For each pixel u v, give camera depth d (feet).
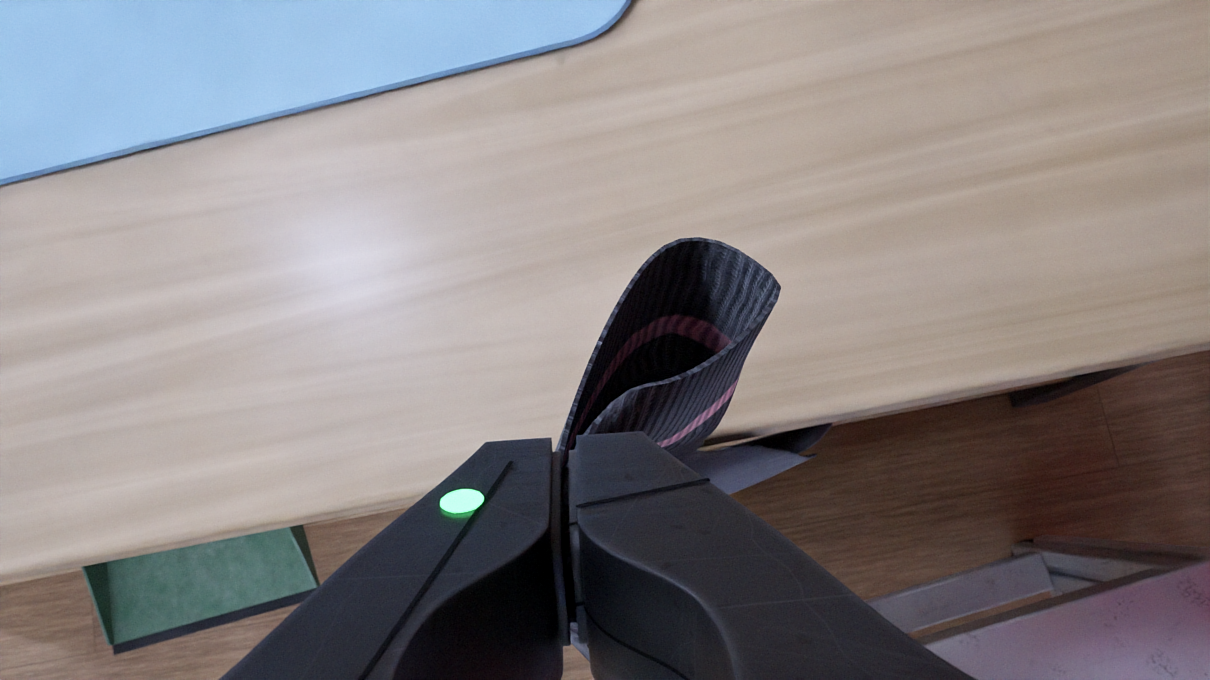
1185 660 2.112
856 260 1.026
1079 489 3.643
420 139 1.124
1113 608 2.150
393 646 0.297
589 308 1.060
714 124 1.074
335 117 1.145
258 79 1.153
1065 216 1.001
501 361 1.065
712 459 0.970
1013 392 3.625
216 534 1.091
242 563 3.245
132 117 1.170
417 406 1.071
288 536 3.237
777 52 1.076
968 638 2.184
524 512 0.361
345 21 1.148
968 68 1.041
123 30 1.192
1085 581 2.862
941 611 3.222
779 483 3.810
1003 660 2.166
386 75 1.129
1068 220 1.000
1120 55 1.020
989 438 3.720
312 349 1.101
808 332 1.021
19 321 1.163
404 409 1.073
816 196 1.043
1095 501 3.628
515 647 0.348
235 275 1.130
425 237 1.103
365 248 1.112
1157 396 3.655
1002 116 1.028
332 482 1.072
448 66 1.119
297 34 1.155
